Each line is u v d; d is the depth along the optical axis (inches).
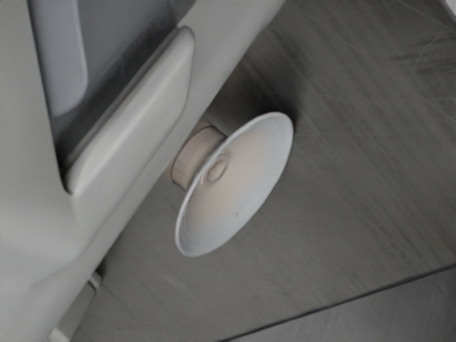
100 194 5.36
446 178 11.21
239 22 7.90
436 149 11.00
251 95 11.25
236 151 11.27
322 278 12.74
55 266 5.24
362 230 12.04
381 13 10.14
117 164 5.50
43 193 4.80
